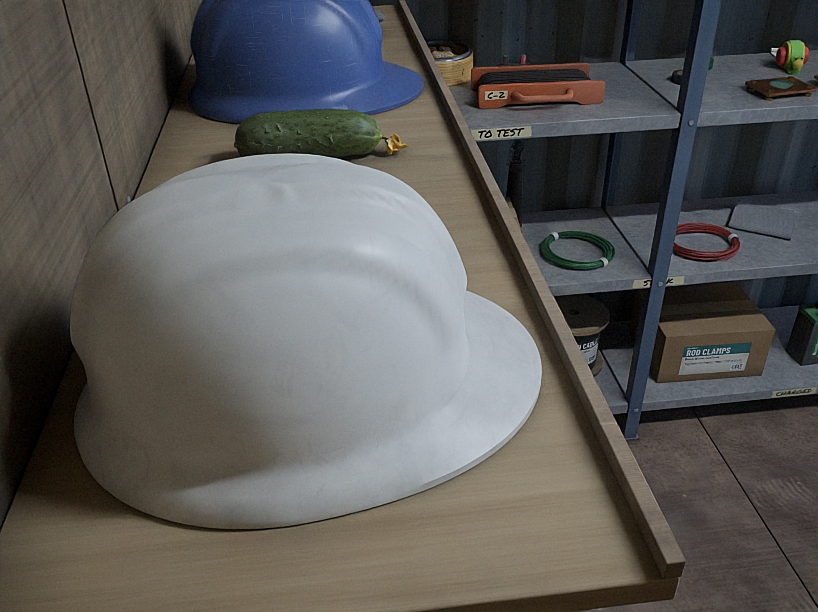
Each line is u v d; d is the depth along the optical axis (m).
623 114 1.602
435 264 0.412
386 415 0.394
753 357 2.090
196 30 0.869
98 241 0.395
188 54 1.079
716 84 1.746
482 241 0.625
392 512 0.394
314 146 0.743
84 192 0.576
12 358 0.428
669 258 1.792
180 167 0.762
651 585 0.358
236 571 0.366
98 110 0.630
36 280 0.471
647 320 1.887
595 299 2.159
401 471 0.399
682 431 2.135
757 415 2.183
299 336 0.361
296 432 0.375
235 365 0.359
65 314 0.515
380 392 0.386
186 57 1.061
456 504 0.397
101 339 0.376
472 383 0.446
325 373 0.368
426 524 0.387
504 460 0.422
